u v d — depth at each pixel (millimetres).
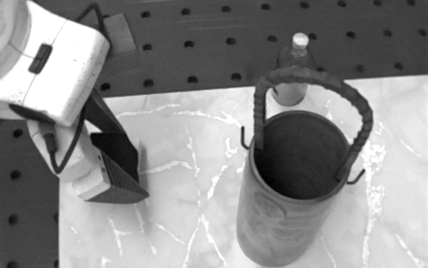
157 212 558
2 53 331
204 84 634
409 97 628
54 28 349
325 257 537
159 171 580
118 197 477
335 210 561
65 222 551
